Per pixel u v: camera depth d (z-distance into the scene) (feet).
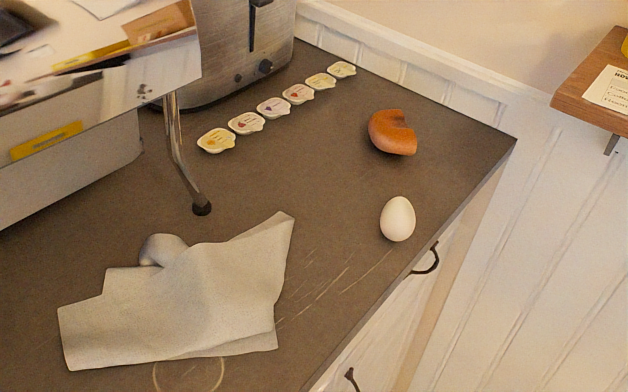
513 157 2.974
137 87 1.549
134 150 1.886
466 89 2.954
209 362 1.716
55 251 1.971
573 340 3.298
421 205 2.409
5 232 2.010
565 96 1.891
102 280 1.900
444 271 3.683
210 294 1.769
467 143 2.824
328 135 2.724
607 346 3.178
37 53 1.302
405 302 3.144
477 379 3.947
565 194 2.896
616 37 2.304
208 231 2.134
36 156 1.579
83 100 1.424
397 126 2.622
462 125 2.949
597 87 1.931
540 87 2.732
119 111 1.532
